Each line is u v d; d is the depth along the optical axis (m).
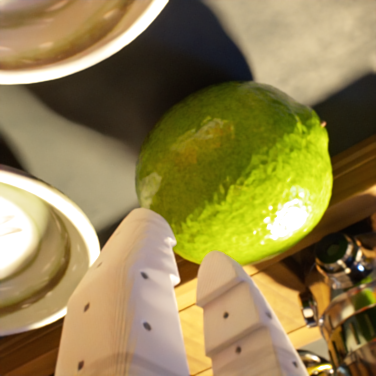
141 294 0.096
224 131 0.173
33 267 0.253
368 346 0.202
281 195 0.173
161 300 0.099
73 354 0.093
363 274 0.215
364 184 0.219
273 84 0.212
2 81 0.176
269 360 0.113
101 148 0.226
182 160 0.176
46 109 0.213
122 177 0.236
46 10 0.176
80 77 0.205
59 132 0.220
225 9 0.192
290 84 0.212
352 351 0.206
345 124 0.226
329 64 0.208
